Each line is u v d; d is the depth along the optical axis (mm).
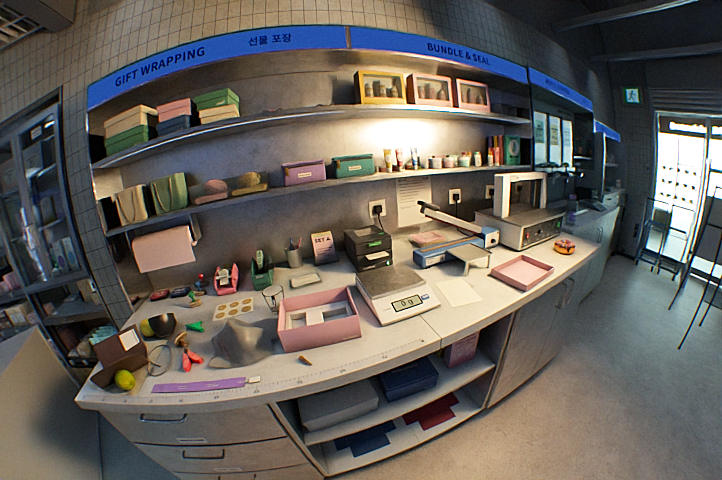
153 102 651
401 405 725
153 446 367
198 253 920
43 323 524
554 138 1275
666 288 1309
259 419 465
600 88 1782
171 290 860
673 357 670
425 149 1171
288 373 467
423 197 1246
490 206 1446
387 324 605
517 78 1000
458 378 801
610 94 1936
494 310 603
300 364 493
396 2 885
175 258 764
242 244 988
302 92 892
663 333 899
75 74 381
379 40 733
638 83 1452
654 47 956
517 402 1010
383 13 891
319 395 704
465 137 1235
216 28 663
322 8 795
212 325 692
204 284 886
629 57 1092
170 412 339
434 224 1321
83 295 802
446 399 1033
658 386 591
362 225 1170
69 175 532
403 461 830
